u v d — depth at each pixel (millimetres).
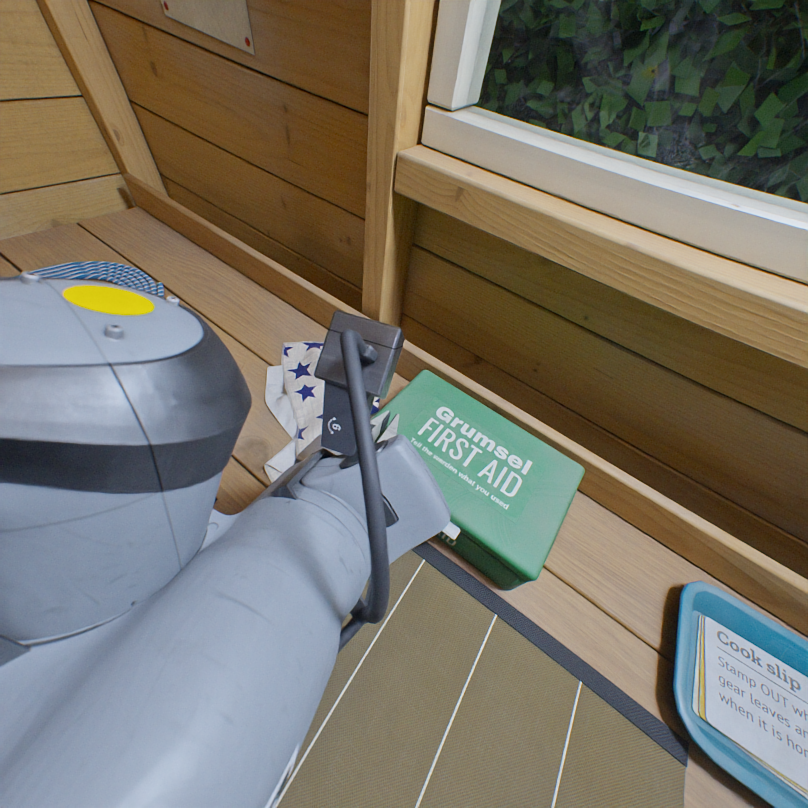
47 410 92
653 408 476
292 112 548
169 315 130
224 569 148
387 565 134
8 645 118
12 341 96
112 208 902
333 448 224
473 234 485
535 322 507
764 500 462
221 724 109
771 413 399
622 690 373
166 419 110
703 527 428
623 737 352
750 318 305
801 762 354
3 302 104
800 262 298
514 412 507
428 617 394
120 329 108
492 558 387
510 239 388
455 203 402
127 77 751
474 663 373
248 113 604
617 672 386
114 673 113
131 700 106
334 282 733
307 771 314
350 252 652
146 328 118
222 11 521
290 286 663
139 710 105
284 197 673
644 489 451
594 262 350
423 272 577
